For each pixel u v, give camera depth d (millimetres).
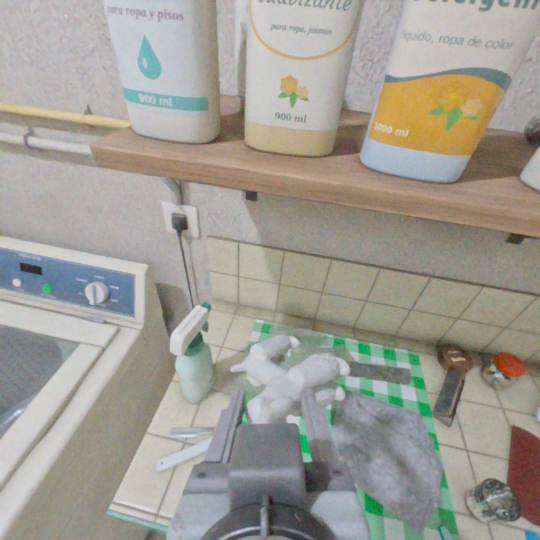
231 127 339
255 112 262
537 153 258
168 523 458
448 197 236
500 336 699
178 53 234
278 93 246
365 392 647
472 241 568
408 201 241
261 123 265
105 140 276
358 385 658
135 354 702
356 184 243
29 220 783
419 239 588
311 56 227
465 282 623
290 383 269
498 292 619
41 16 466
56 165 648
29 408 537
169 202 646
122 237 754
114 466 709
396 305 701
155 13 219
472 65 199
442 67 204
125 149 264
